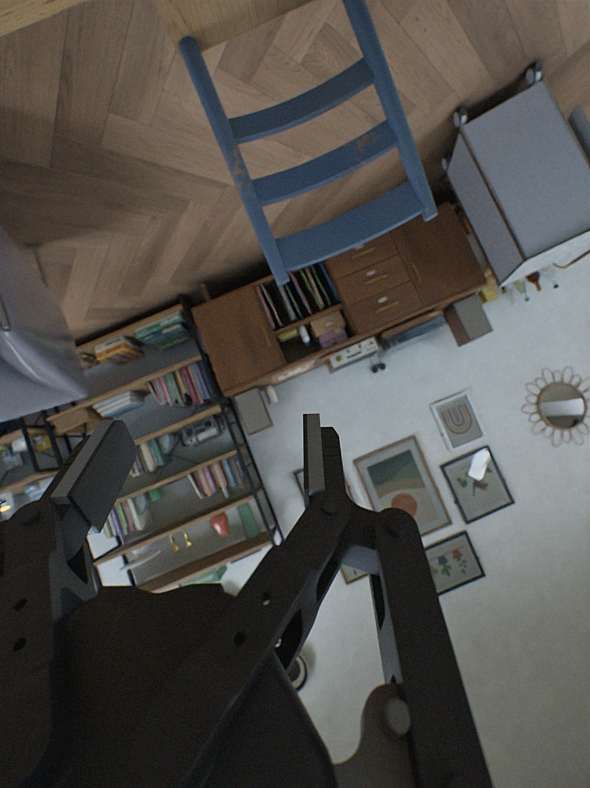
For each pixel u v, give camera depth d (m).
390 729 0.063
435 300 2.202
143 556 2.374
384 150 0.671
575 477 2.535
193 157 1.407
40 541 0.093
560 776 2.350
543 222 1.667
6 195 1.247
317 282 2.328
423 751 0.060
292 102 0.678
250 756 0.061
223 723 0.060
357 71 0.661
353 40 1.222
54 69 0.967
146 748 0.056
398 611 0.077
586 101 2.147
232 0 0.616
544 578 2.475
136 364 2.720
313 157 1.672
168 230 1.744
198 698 0.060
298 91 1.320
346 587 2.511
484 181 1.744
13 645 0.070
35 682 0.063
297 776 0.059
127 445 0.139
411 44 1.324
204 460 2.631
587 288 2.667
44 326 1.074
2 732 0.058
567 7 1.448
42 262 1.611
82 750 0.062
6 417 1.311
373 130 0.675
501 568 2.491
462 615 2.468
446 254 2.229
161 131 1.253
